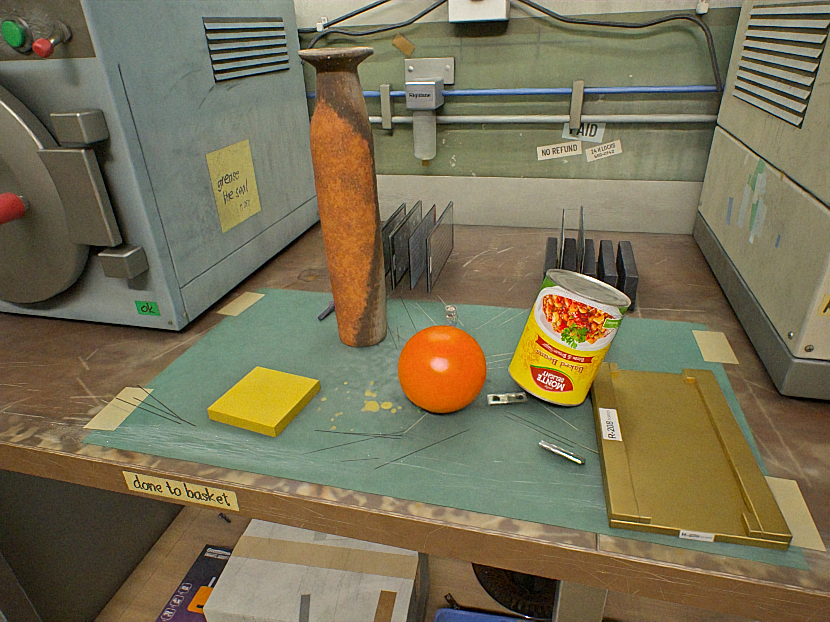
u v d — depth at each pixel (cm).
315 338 62.4
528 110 84.6
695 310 64.5
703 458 42.0
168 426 49.4
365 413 49.9
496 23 80.1
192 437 47.9
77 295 64.3
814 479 40.7
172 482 44.6
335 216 52.8
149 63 54.8
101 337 64.9
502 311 66.3
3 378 57.8
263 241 79.2
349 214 52.5
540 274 75.5
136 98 53.5
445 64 84.1
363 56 47.1
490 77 83.7
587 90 79.3
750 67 61.9
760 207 55.8
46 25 48.9
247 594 79.9
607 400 47.7
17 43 49.5
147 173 55.9
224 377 56.1
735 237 62.9
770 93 55.5
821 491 39.7
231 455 45.7
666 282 71.6
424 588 94.0
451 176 92.2
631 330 61.0
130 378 56.8
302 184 89.7
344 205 52.1
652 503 38.4
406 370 45.9
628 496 38.1
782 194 50.8
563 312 45.2
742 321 58.3
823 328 43.9
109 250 57.1
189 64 60.6
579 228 72.4
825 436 44.7
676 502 38.3
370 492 41.4
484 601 98.4
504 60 82.1
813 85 46.3
